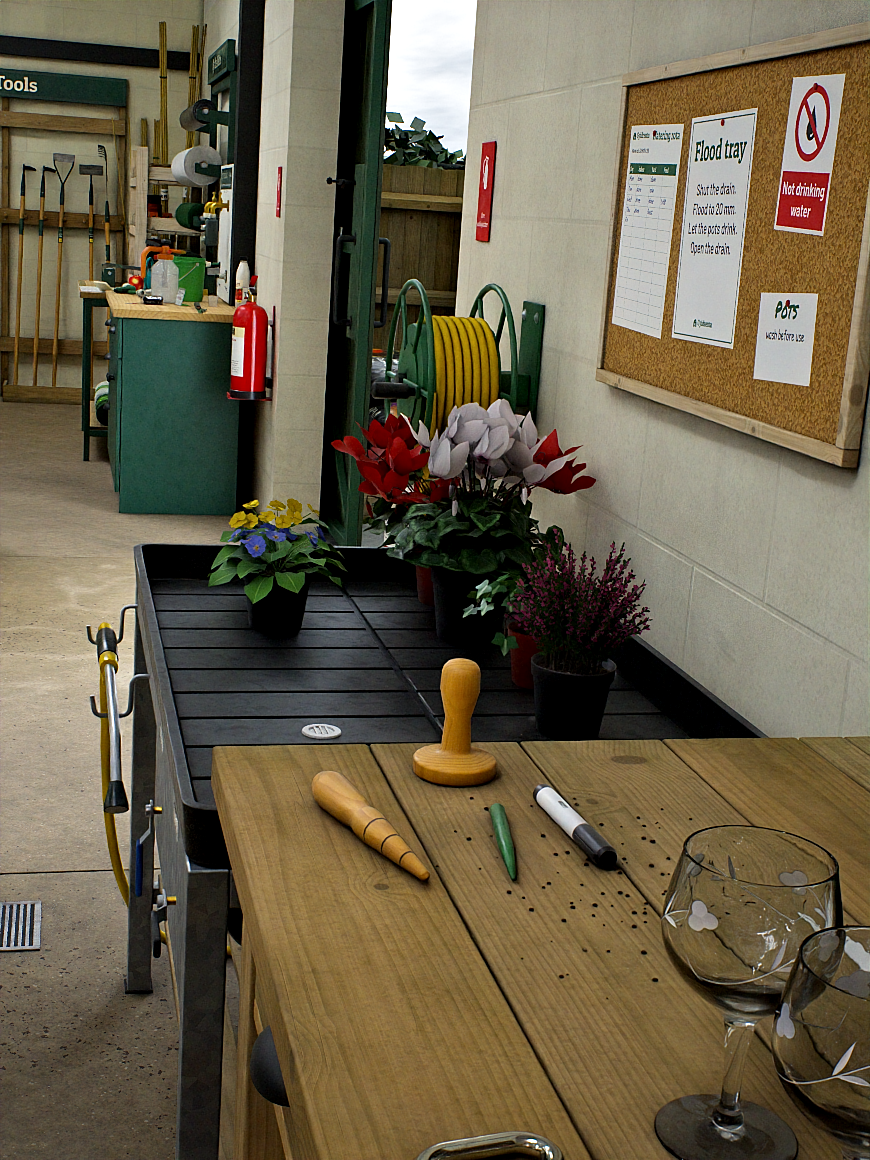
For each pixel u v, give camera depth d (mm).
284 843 1147
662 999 953
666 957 1009
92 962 2764
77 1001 2627
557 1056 879
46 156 9910
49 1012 2586
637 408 2341
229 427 6711
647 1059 883
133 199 9559
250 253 7082
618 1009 937
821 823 1261
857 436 1677
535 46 2872
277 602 2226
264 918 1024
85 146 9949
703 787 1324
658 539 2252
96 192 10032
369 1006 920
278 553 2207
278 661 2111
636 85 2316
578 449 2607
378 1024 900
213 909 1465
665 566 2225
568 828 1187
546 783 1308
